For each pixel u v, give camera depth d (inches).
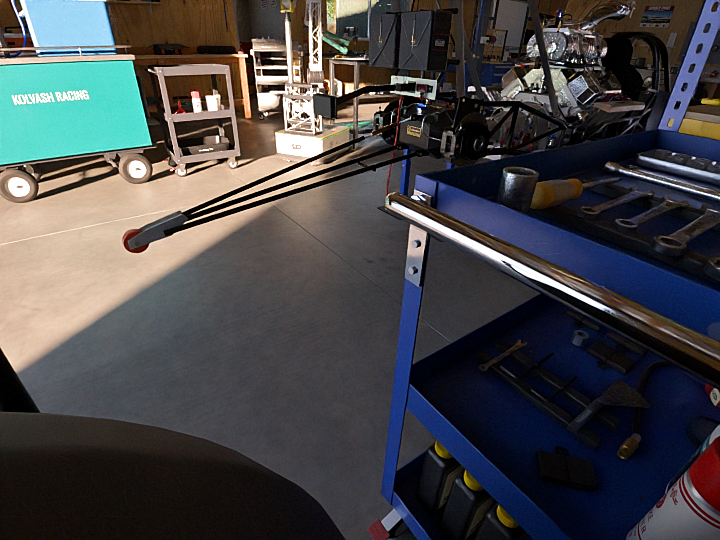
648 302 10.79
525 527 18.13
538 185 17.50
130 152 114.59
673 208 18.66
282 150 138.19
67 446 7.44
